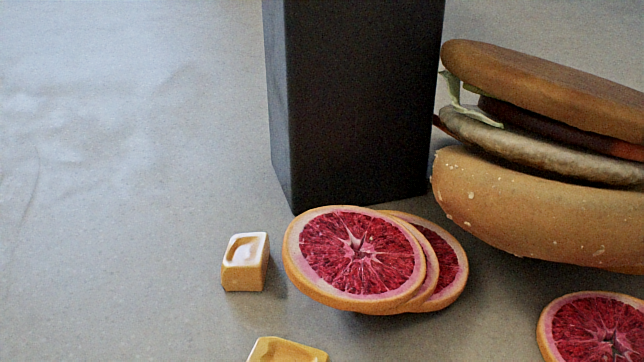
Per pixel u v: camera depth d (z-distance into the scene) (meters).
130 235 0.335
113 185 0.374
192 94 0.474
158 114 0.448
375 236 0.286
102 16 0.618
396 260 0.275
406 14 0.295
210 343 0.273
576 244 0.240
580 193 0.234
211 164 0.393
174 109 0.454
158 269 0.313
